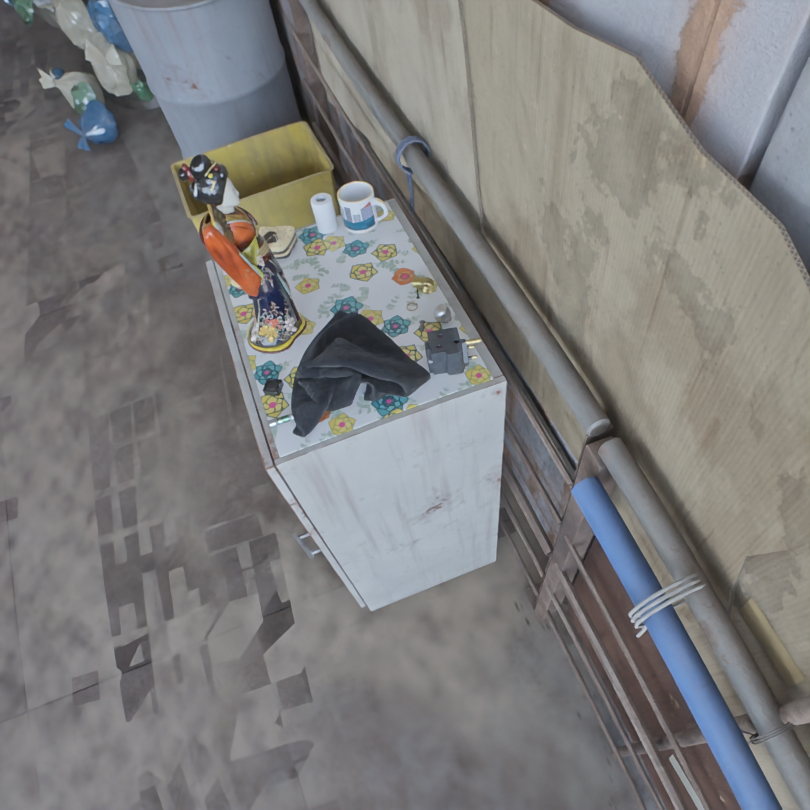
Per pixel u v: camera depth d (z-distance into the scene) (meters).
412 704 1.693
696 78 0.518
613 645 1.434
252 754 1.642
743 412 0.597
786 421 0.537
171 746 1.652
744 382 0.575
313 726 1.673
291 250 1.144
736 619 0.797
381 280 1.108
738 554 0.716
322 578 1.851
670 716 1.230
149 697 1.710
